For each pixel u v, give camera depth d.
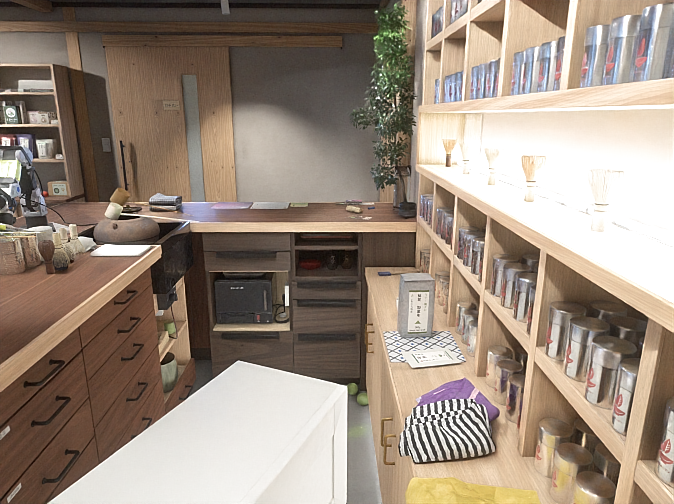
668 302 0.558
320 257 2.779
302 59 4.265
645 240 0.836
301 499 1.128
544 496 0.992
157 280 2.034
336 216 2.565
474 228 1.636
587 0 0.855
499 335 1.411
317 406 1.218
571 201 1.131
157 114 4.328
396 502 1.444
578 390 0.867
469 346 1.568
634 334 0.864
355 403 2.587
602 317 0.953
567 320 0.944
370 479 2.047
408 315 1.661
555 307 0.963
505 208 1.122
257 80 4.306
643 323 0.889
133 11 4.143
